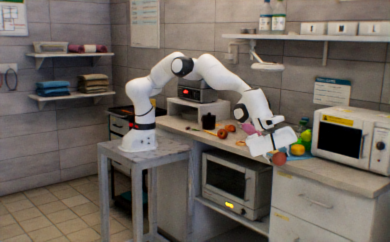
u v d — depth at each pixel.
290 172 1.778
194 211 2.421
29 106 3.453
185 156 2.119
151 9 3.228
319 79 2.117
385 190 1.531
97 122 3.918
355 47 1.947
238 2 2.501
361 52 1.927
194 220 2.436
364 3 1.883
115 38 3.776
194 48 2.895
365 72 1.925
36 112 3.503
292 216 1.803
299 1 2.157
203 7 2.760
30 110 3.465
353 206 1.559
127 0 3.517
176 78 3.115
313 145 1.833
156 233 2.575
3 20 3.178
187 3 2.887
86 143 3.882
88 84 3.529
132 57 3.584
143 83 2.023
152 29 3.256
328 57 2.068
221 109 2.608
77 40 3.626
